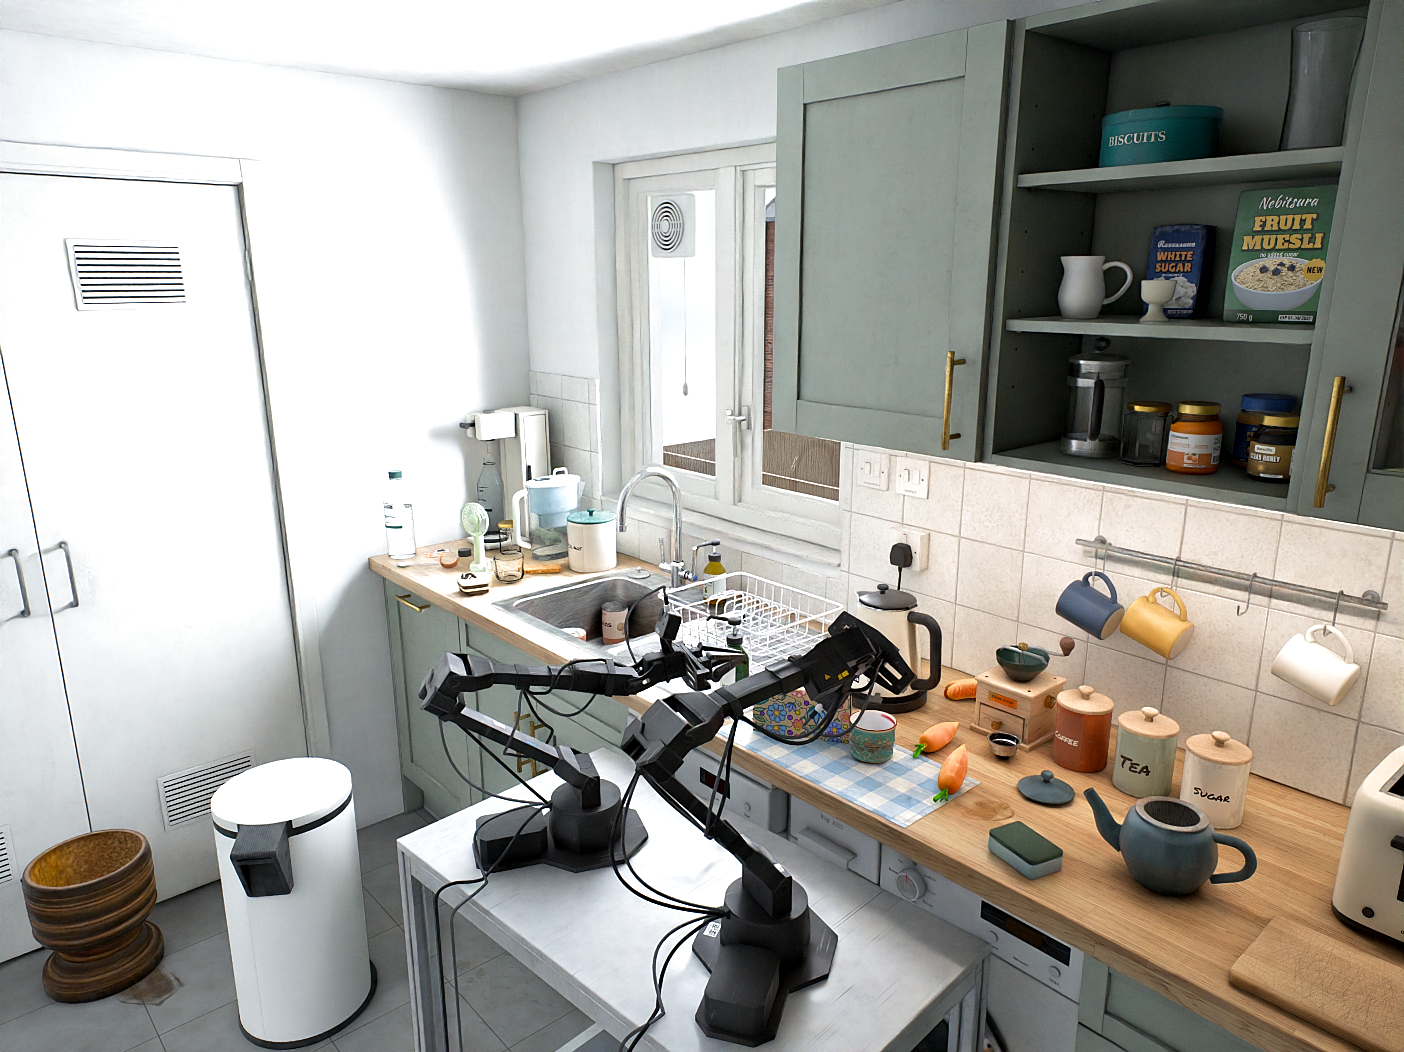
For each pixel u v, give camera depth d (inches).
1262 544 65.66
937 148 65.60
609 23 85.79
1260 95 60.91
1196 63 63.27
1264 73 60.56
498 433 122.03
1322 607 63.65
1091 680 76.74
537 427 124.67
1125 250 68.57
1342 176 49.42
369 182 112.69
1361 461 50.22
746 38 91.60
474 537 114.79
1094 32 61.29
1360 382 49.66
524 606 105.38
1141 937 52.29
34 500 97.55
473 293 123.68
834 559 95.84
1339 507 51.30
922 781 67.82
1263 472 57.59
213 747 113.53
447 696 61.45
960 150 64.00
